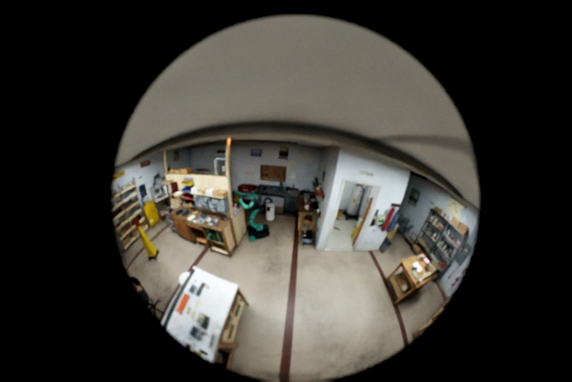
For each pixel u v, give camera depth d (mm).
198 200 2306
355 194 4544
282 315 1460
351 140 829
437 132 174
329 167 2943
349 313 1456
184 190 2242
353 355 522
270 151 4509
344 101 331
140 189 1726
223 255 2512
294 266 2623
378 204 2585
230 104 406
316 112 531
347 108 389
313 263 2754
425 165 849
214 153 4556
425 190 2938
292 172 4804
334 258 2935
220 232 2241
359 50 69
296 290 2017
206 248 2536
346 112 439
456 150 139
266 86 278
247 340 840
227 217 2588
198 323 479
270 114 637
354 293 1898
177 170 2282
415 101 129
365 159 2207
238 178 4998
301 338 1032
